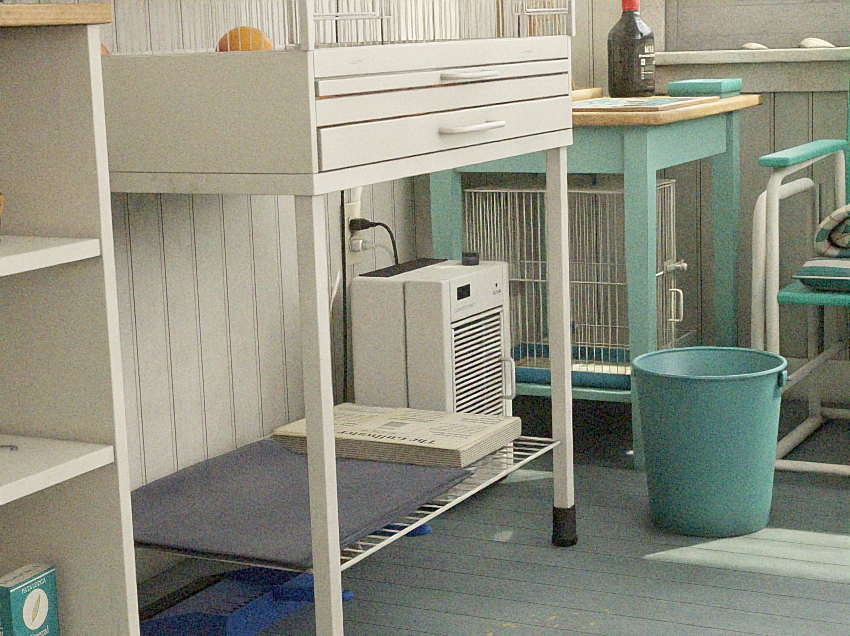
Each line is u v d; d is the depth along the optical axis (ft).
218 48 6.452
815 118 11.587
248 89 6.409
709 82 10.924
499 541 8.915
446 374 9.315
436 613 7.858
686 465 8.786
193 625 7.557
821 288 9.472
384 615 7.856
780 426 11.183
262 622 7.716
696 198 12.080
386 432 8.573
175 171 6.632
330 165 6.417
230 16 8.993
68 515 6.537
